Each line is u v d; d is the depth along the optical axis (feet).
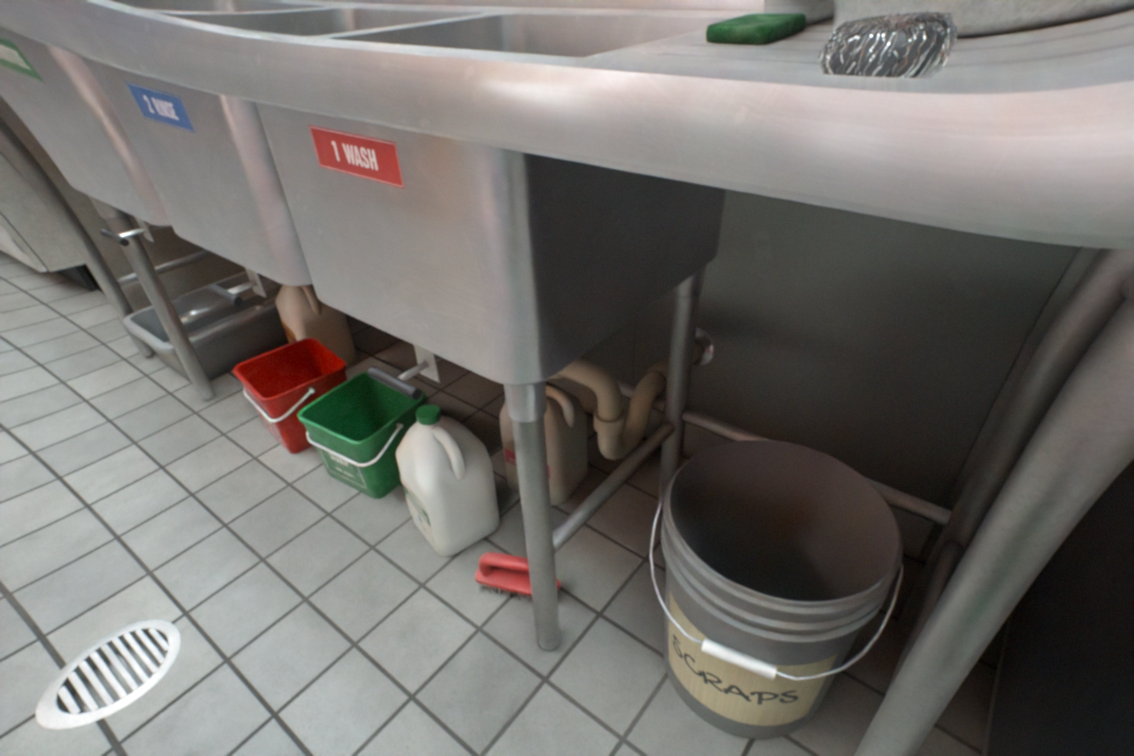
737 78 1.084
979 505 2.778
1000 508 1.398
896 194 0.994
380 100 1.666
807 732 3.048
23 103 3.915
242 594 3.837
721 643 2.624
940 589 2.734
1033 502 1.320
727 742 3.024
